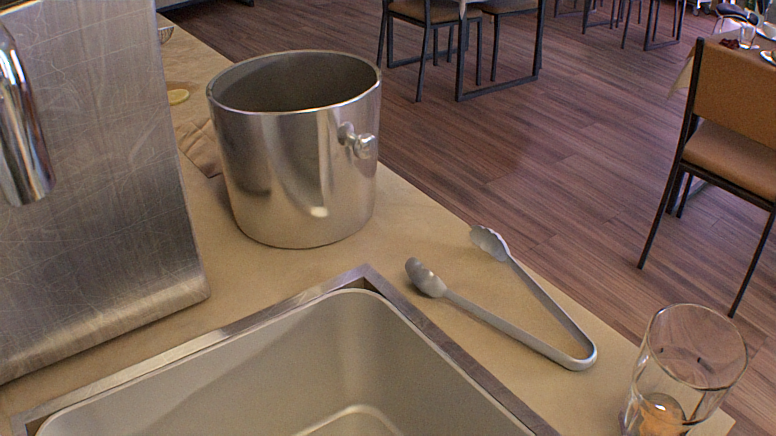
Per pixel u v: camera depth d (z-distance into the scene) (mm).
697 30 4803
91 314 368
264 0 5060
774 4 5265
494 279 467
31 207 304
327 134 435
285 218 475
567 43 3970
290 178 450
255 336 421
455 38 3939
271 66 537
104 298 370
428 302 445
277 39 3944
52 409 335
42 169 139
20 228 304
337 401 531
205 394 417
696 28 4870
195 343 402
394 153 2499
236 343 412
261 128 422
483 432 387
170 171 360
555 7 4537
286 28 4184
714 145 1653
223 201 563
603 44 4022
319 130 430
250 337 418
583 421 345
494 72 3205
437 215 543
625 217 2103
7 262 306
